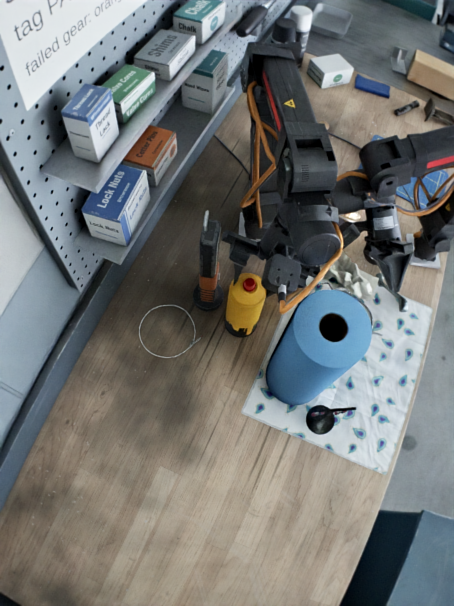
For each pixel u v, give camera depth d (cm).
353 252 98.2
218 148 107.9
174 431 81.0
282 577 71.1
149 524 74.0
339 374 62.7
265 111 72.7
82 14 40.3
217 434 81.2
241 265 69.4
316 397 84.8
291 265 62.4
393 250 70.9
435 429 172.0
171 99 74.4
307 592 70.0
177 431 81.0
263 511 76.0
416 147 62.1
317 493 77.6
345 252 98.0
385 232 72.3
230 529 74.4
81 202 61.1
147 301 90.9
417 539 76.6
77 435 79.5
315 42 130.4
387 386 86.3
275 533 74.4
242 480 78.1
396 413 84.2
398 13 146.8
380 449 81.2
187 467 78.5
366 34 136.0
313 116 58.2
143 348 86.9
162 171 67.9
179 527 74.1
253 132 76.8
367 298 92.2
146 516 74.5
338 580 71.0
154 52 53.1
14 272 56.0
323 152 55.6
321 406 83.7
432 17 149.0
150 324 89.0
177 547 72.6
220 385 84.9
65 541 71.4
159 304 90.7
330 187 57.6
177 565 71.2
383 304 93.4
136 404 82.6
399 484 162.7
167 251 95.6
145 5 50.7
